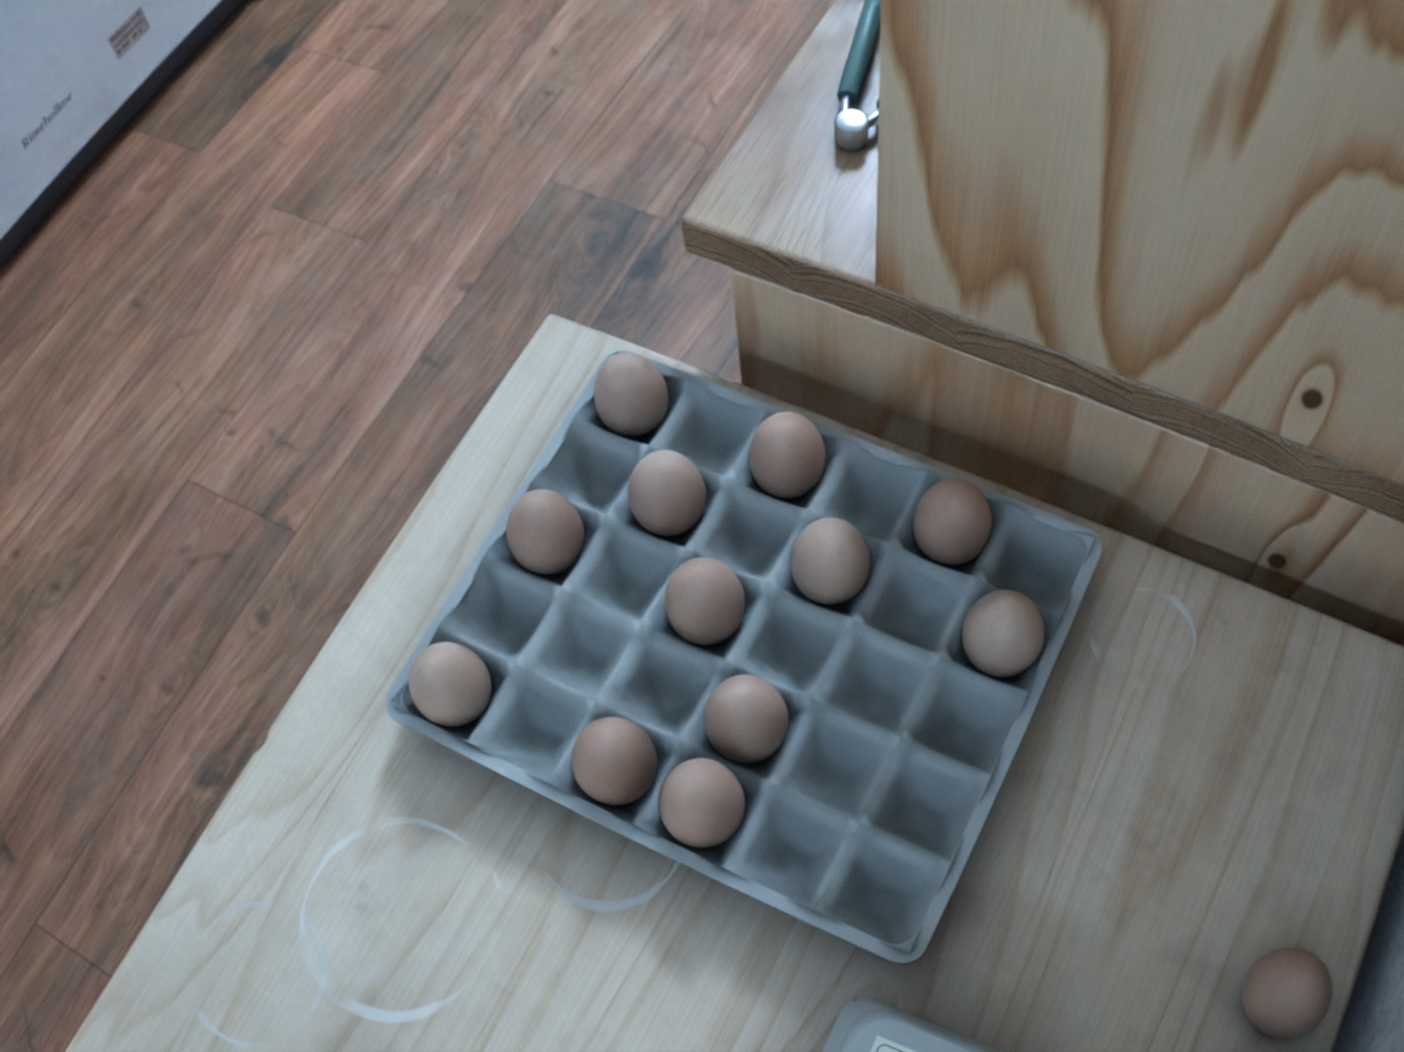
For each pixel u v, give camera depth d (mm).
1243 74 535
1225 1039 651
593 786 694
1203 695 742
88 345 1974
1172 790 718
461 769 755
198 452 1860
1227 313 650
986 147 642
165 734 1656
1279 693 739
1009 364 767
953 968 682
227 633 1719
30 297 2034
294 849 739
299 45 2262
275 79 2224
